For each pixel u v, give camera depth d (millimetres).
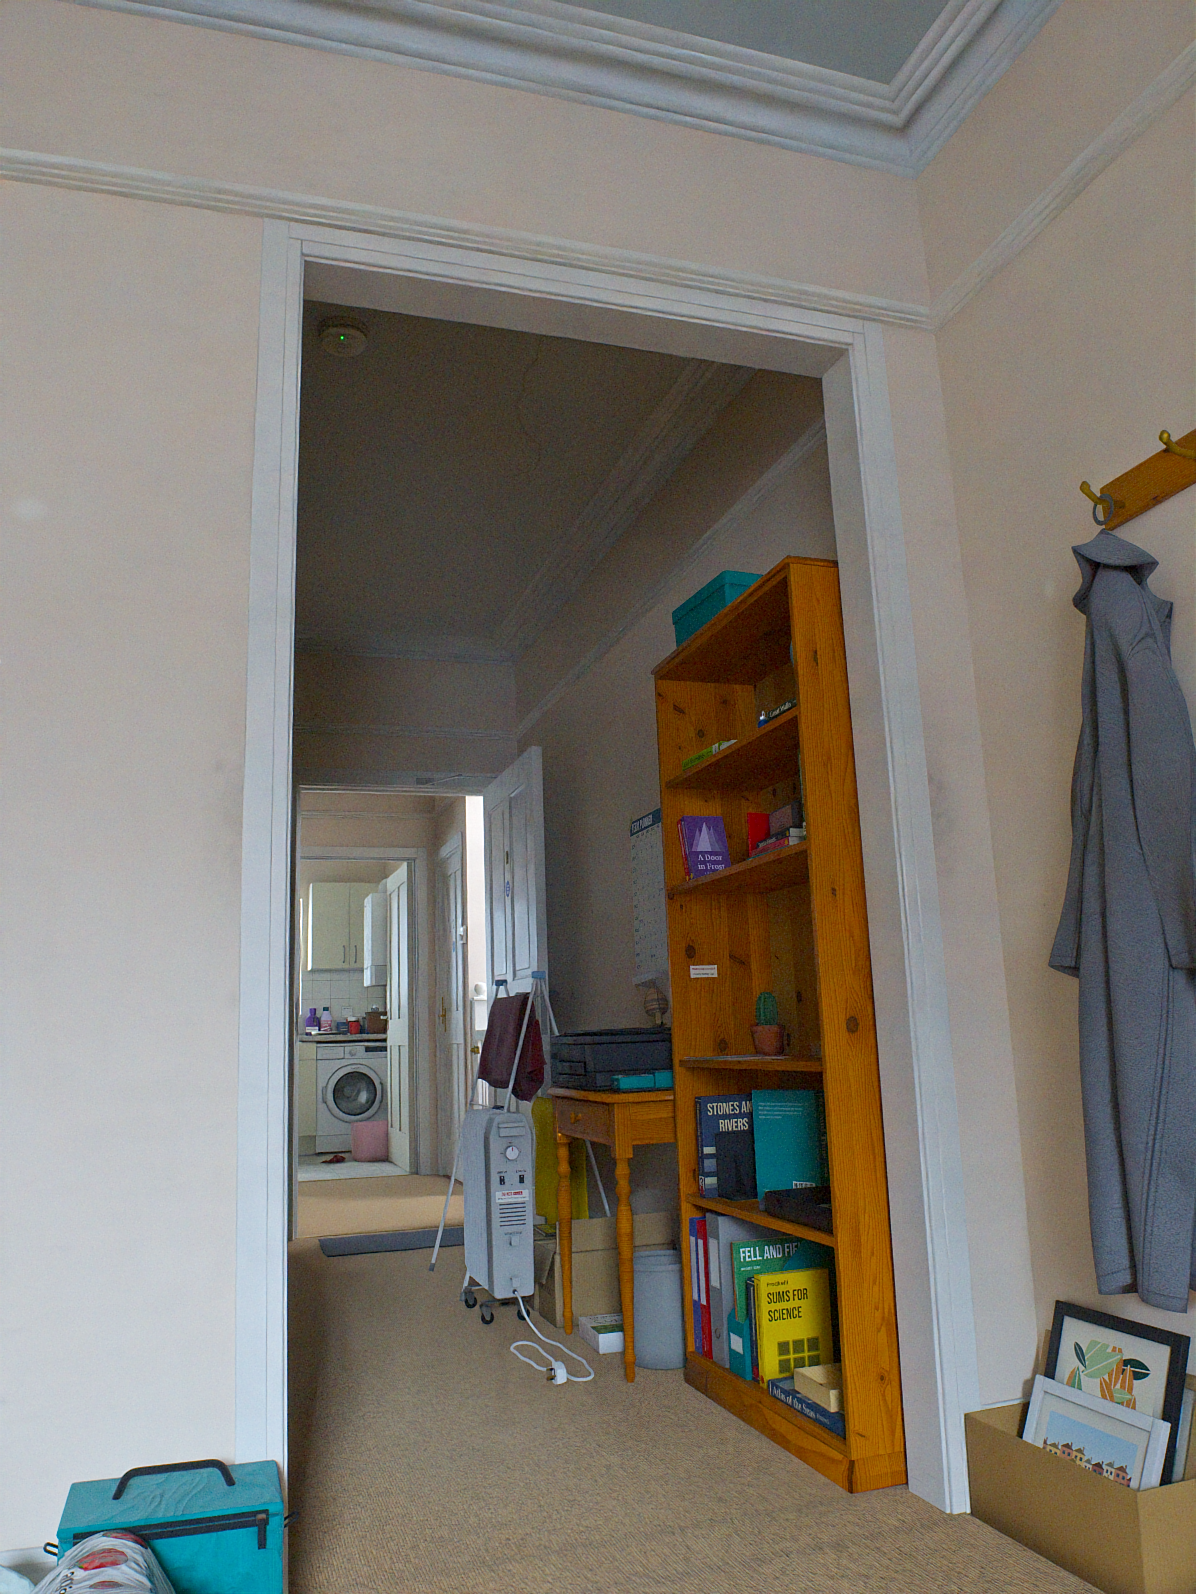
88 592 1852
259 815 1850
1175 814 1671
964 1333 2047
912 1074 2144
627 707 4344
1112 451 2002
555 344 3340
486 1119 3599
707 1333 2769
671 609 3953
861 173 2552
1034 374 2202
